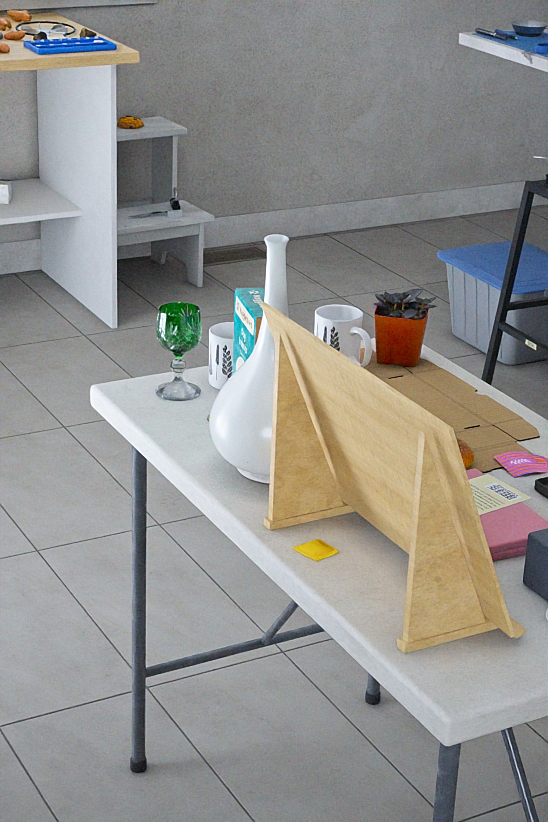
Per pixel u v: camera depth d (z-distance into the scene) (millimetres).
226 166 5588
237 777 2838
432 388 2612
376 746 2939
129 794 2782
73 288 5130
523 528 2121
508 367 4709
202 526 3712
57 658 3172
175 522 3726
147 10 5225
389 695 3095
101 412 2554
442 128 5974
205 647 3230
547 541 1981
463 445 2337
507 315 4637
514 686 1813
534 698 1802
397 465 1921
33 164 5235
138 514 2630
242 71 5478
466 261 4795
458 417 2506
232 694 3078
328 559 2071
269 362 2199
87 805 2750
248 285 5305
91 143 4786
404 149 5927
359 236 5858
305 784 2827
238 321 2423
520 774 2194
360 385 1888
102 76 4624
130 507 3788
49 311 5005
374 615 1946
